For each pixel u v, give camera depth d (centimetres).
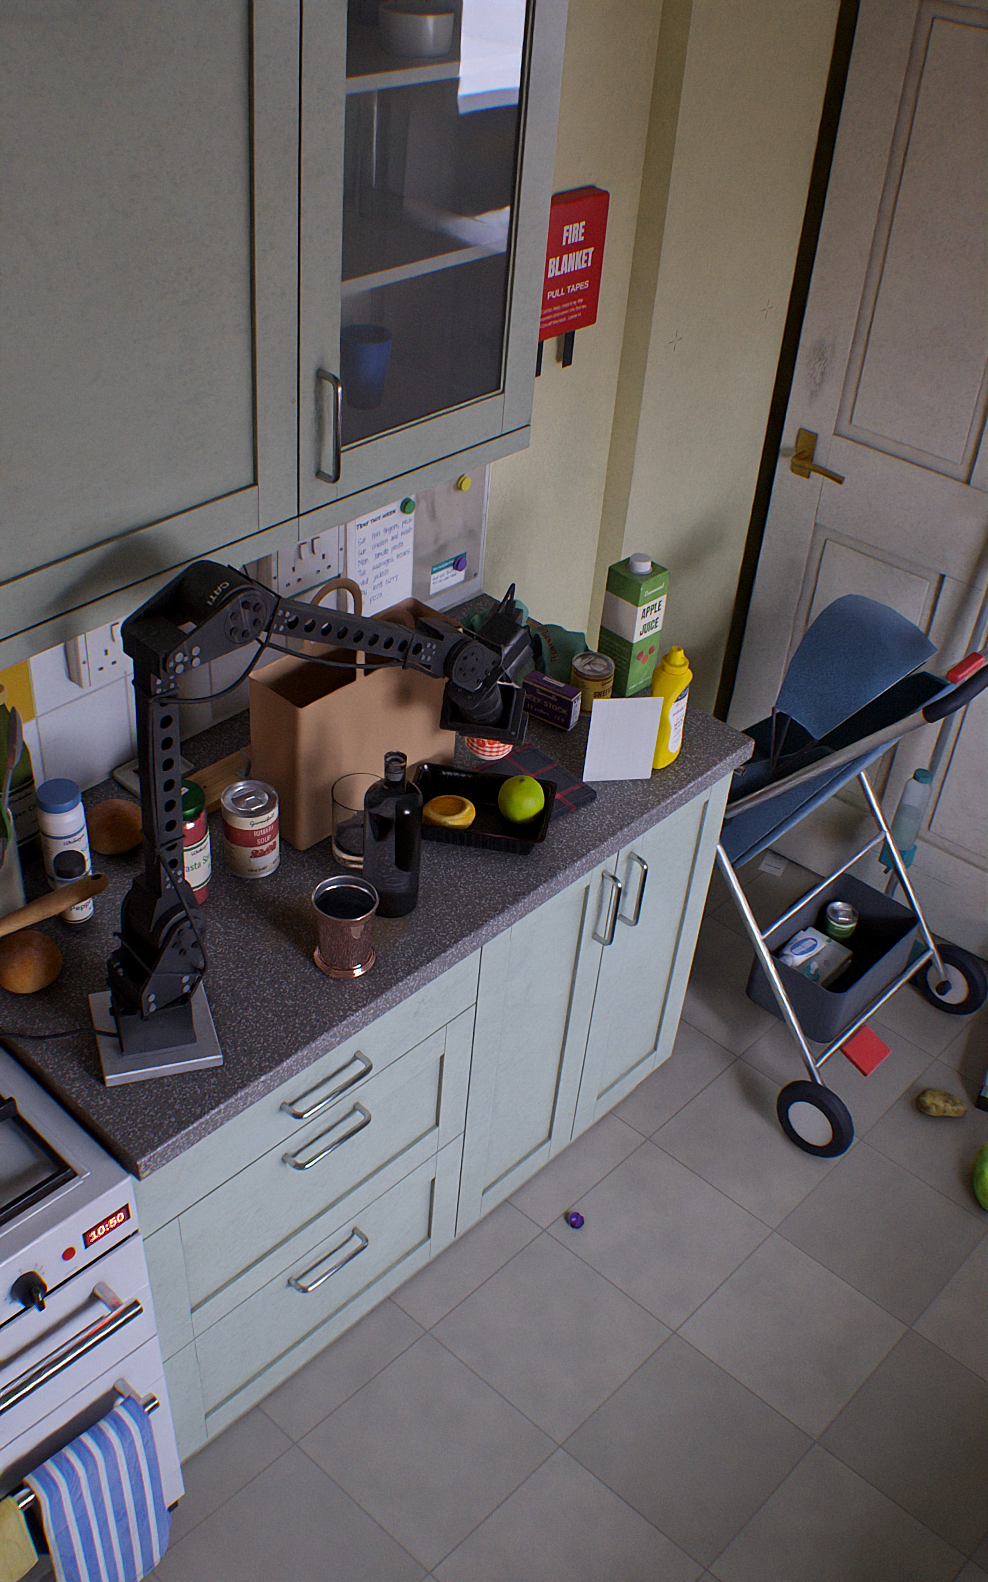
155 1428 196.1
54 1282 163.2
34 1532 201.6
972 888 323.8
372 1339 248.3
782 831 271.5
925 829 326.1
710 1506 227.5
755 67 241.1
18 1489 206.4
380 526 234.8
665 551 295.8
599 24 217.1
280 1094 184.2
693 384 274.3
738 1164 282.7
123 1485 182.0
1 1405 155.4
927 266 265.1
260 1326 212.1
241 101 141.4
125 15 127.3
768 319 283.0
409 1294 255.8
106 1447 174.8
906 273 268.4
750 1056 304.9
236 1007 183.1
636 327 257.8
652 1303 257.2
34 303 135.7
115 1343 178.0
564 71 216.7
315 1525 221.4
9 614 150.5
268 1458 229.7
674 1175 279.8
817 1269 264.5
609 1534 223.1
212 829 209.3
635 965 250.6
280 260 154.4
